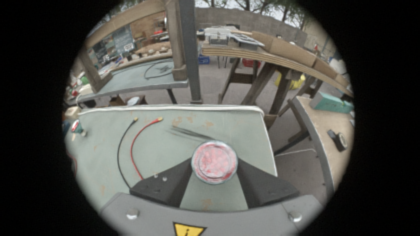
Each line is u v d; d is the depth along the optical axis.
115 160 0.134
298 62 0.202
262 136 0.170
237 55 0.207
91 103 1.229
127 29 0.193
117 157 0.136
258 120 0.193
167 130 0.179
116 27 0.155
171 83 0.281
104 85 0.331
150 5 0.135
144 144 0.160
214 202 0.108
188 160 0.101
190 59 0.143
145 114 0.204
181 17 0.088
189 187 0.121
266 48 0.211
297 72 0.221
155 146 0.159
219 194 0.115
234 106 0.217
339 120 0.152
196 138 0.170
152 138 0.168
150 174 0.128
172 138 0.170
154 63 0.399
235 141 0.166
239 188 0.119
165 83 0.281
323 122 0.150
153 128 0.182
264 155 0.148
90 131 0.168
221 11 3.666
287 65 0.204
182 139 0.169
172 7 0.134
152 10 0.149
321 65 0.177
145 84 0.285
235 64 0.651
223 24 4.345
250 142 0.164
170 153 0.152
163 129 0.181
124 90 0.290
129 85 0.294
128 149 0.151
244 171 0.075
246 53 0.200
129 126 0.179
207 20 4.175
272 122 0.537
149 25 3.399
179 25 0.177
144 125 0.186
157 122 0.191
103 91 0.296
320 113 0.168
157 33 2.629
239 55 0.207
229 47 0.206
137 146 0.156
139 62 0.424
